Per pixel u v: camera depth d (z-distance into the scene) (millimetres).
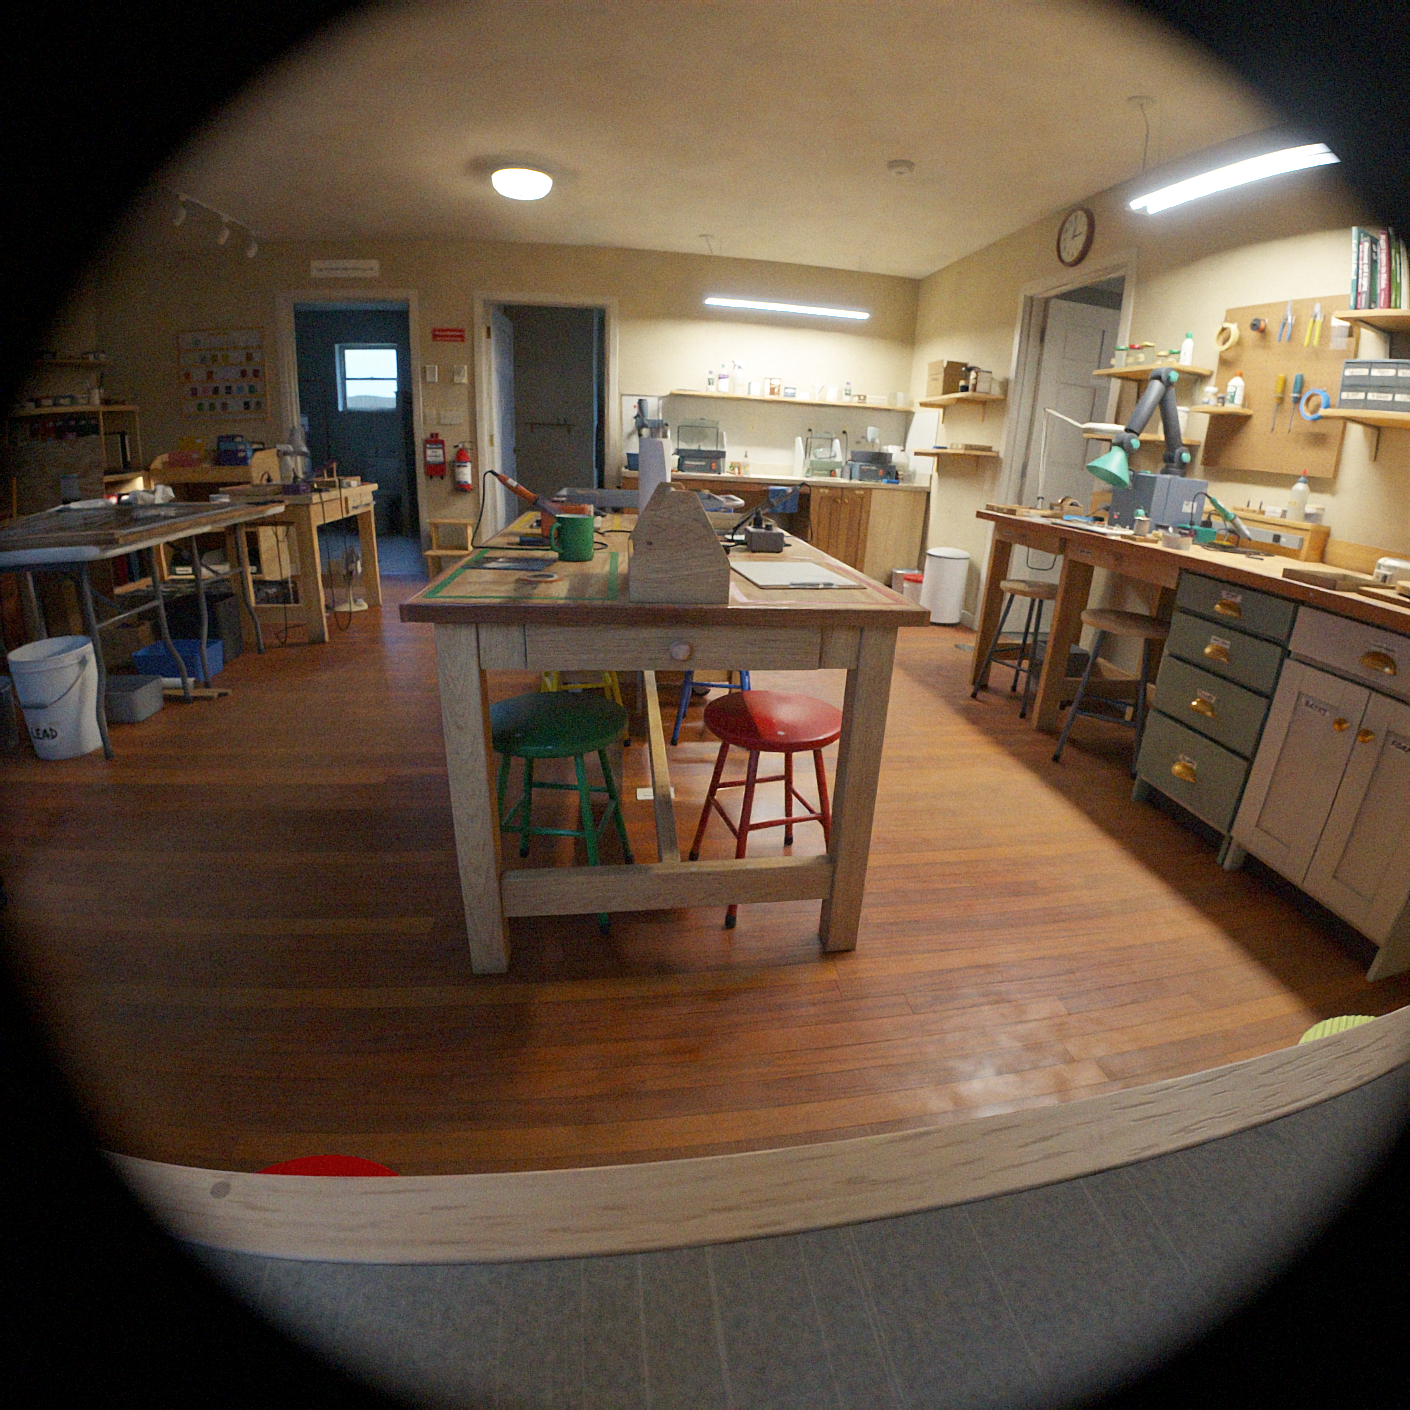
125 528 2000
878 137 2789
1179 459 2416
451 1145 1007
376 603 4311
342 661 3209
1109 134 2467
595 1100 1114
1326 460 2050
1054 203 3326
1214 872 1856
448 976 1359
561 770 2266
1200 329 2572
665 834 1518
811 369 5297
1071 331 3858
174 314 4350
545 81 2376
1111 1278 107
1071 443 4094
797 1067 1205
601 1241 113
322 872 1649
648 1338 98
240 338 4495
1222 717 1872
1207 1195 121
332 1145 976
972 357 4456
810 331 5198
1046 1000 1382
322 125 2592
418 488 5091
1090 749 2675
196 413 4580
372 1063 1136
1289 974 1445
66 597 3290
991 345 4210
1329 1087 144
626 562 1540
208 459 4595
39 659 1925
